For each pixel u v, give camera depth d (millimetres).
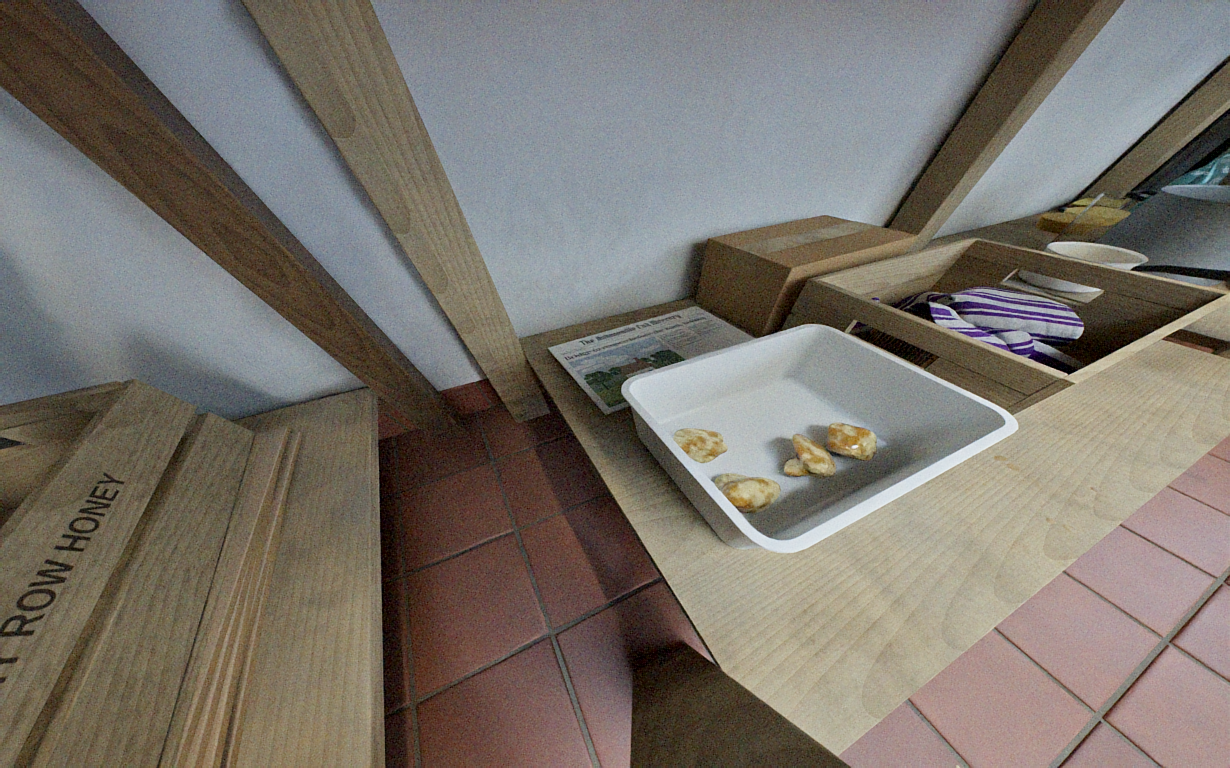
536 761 315
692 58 364
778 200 571
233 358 414
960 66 509
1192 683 342
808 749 103
